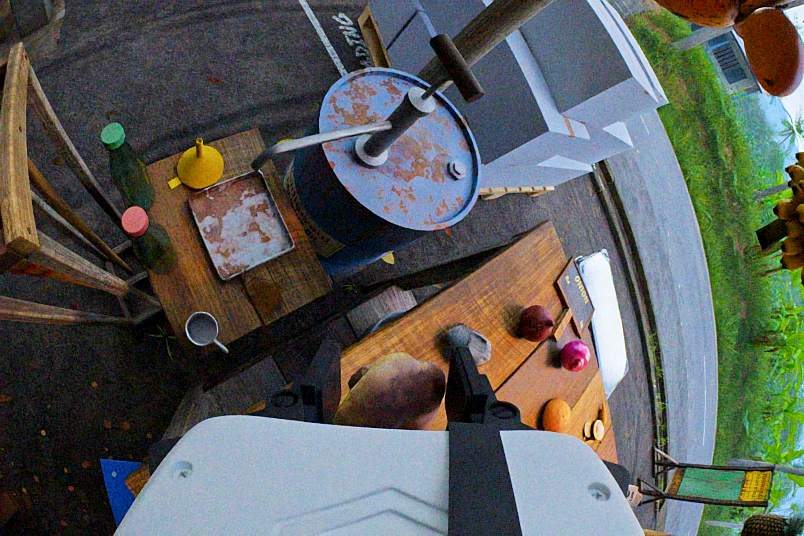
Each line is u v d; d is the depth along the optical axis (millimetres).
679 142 5397
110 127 278
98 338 819
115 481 737
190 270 511
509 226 1807
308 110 1310
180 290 498
